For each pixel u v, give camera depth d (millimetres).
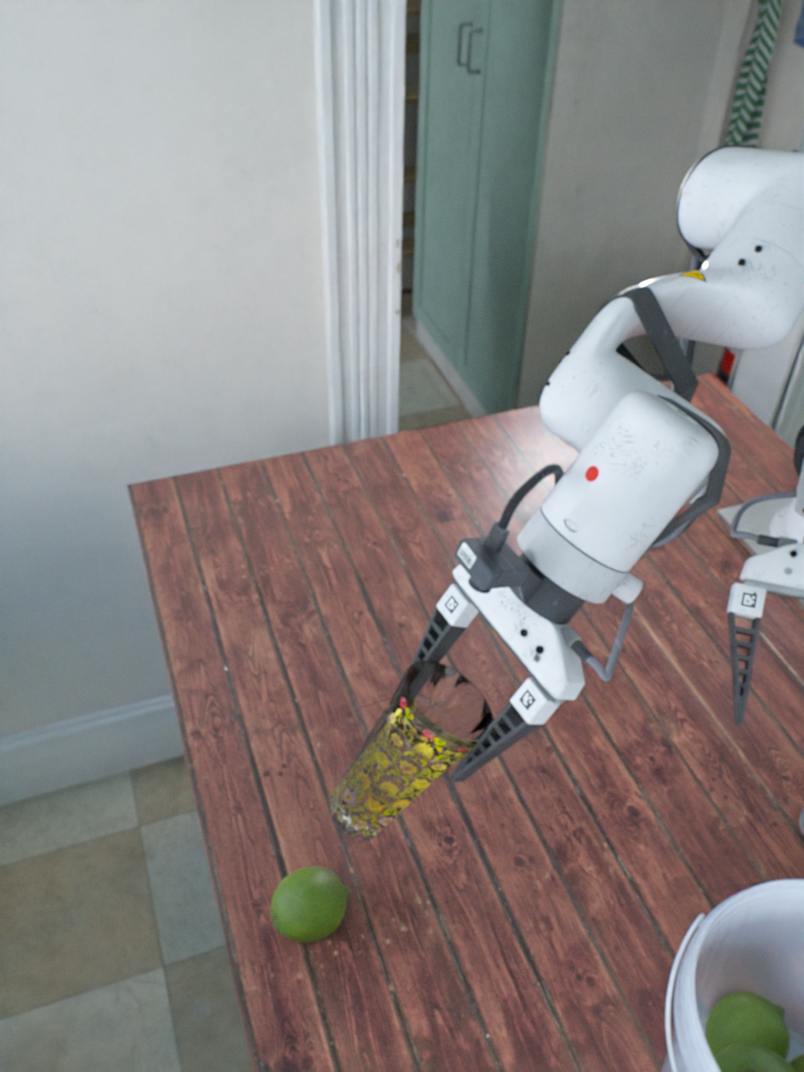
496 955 871
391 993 844
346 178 1372
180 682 1101
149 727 1978
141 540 1281
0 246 1286
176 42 1201
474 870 933
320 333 1539
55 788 2000
